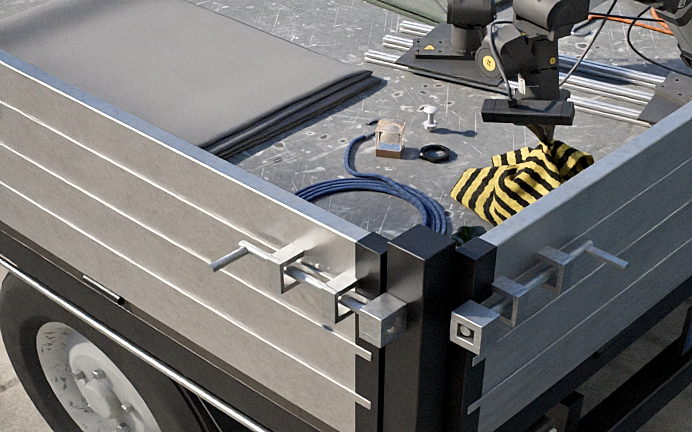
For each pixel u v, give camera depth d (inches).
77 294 75.43
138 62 92.69
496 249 52.54
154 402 81.94
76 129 64.25
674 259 68.72
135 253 66.85
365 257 52.83
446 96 89.48
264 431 69.77
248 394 67.11
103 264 70.19
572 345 63.91
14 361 96.11
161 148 59.50
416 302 52.36
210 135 83.20
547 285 56.17
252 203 56.63
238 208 57.64
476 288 52.94
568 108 68.95
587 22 98.90
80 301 75.66
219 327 64.78
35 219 73.33
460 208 78.10
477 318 51.98
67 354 93.56
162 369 74.14
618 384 107.96
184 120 85.06
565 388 68.70
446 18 98.77
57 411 96.38
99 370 88.43
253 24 99.05
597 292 62.90
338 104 88.63
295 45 94.92
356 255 53.20
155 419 83.31
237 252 56.89
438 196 79.19
